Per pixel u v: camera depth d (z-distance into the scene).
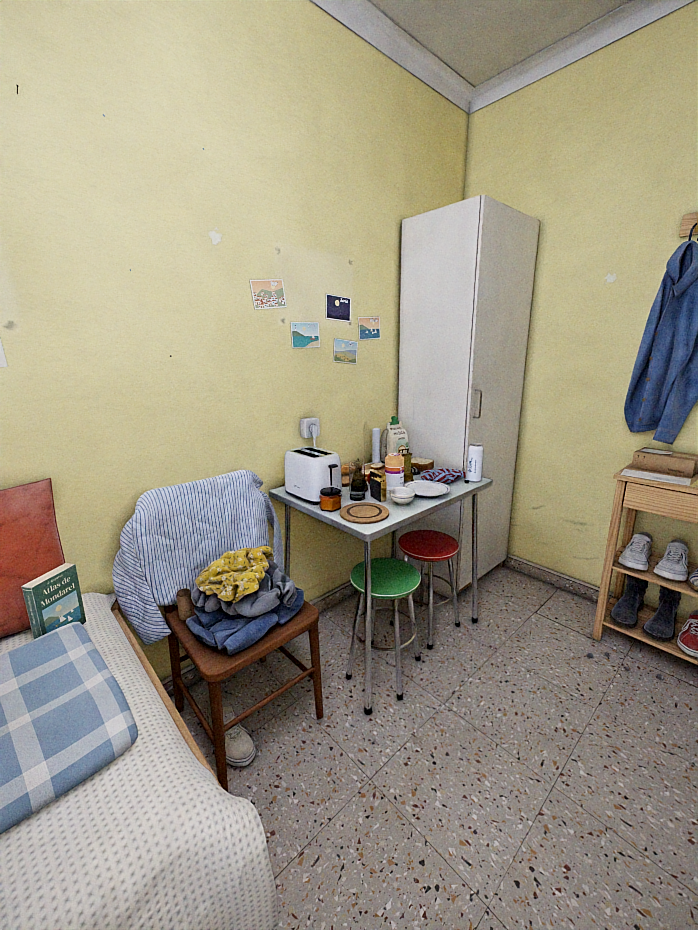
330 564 2.085
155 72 1.213
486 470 2.106
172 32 1.225
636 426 1.843
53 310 1.144
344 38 1.614
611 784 1.269
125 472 1.342
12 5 1.002
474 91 2.106
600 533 2.085
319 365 1.809
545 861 1.084
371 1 1.581
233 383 1.544
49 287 1.129
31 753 0.674
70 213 1.133
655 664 1.739
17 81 1.026
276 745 1.392
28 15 1.022
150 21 1.186
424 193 2.073
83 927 0.551
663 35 1.612
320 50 1.553
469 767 1.315
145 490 1.395
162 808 0.658
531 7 1.623
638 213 1.751
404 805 1.210
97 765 0.700
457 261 1.801
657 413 1.743
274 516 1.624
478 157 2.200
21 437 1.145
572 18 1.681
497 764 1.325
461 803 1.214
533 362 2.174
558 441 2.153
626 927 0.969
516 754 1.357
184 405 1.433
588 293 1.934
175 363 1.388
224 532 1.489
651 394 1.700
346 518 1.393
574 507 2.155
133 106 1.190
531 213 2.055
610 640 1.878
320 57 1.558
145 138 1.222
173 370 1.387
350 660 1.643
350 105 1.684
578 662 1.748
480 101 2.134
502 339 1.976
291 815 1.188
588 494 2.092
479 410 1.890
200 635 1.200
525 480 2.325
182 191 1.312
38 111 1.059
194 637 1.259
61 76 1.078
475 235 1.721
